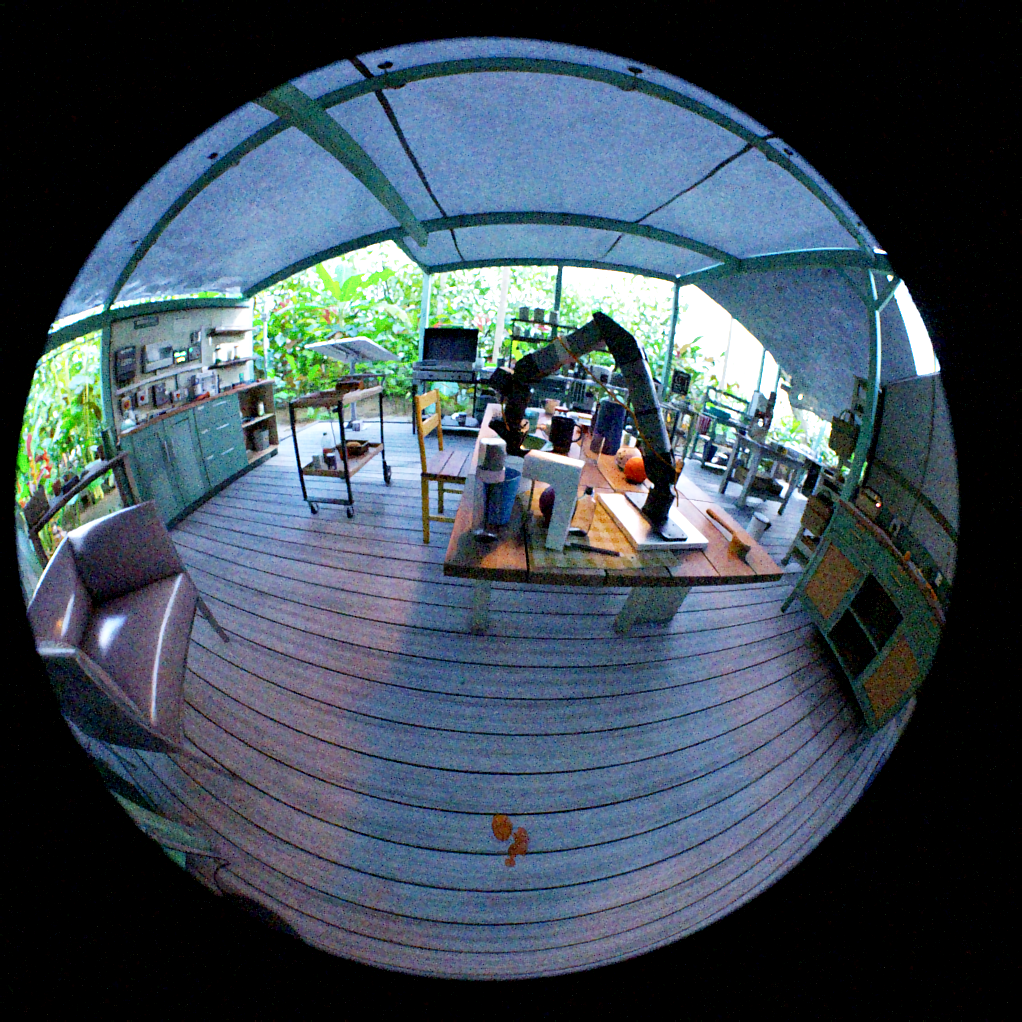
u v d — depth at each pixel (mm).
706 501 760
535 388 3330
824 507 1164
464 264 3045
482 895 260
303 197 802
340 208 1092
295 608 1134
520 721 831
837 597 737
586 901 202
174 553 613
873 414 566
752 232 857
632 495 664
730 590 1421
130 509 446
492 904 228
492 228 1986
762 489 2533
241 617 1000
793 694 672
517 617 1264
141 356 882
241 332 2060
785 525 2338
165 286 783
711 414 3557
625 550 508
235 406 1991
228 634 897
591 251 2413
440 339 3581
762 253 1107
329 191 846
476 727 803
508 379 702
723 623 1189
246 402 2500
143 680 260
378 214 1387
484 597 1078
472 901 237
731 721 693
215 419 1764
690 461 4035
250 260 1314
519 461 626
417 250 2283
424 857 372
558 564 463
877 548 473
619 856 342
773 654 931
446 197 1285
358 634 1086
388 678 932
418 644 1090
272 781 454
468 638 1144
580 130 472
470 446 3371
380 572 1438
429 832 455
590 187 1078
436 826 477
